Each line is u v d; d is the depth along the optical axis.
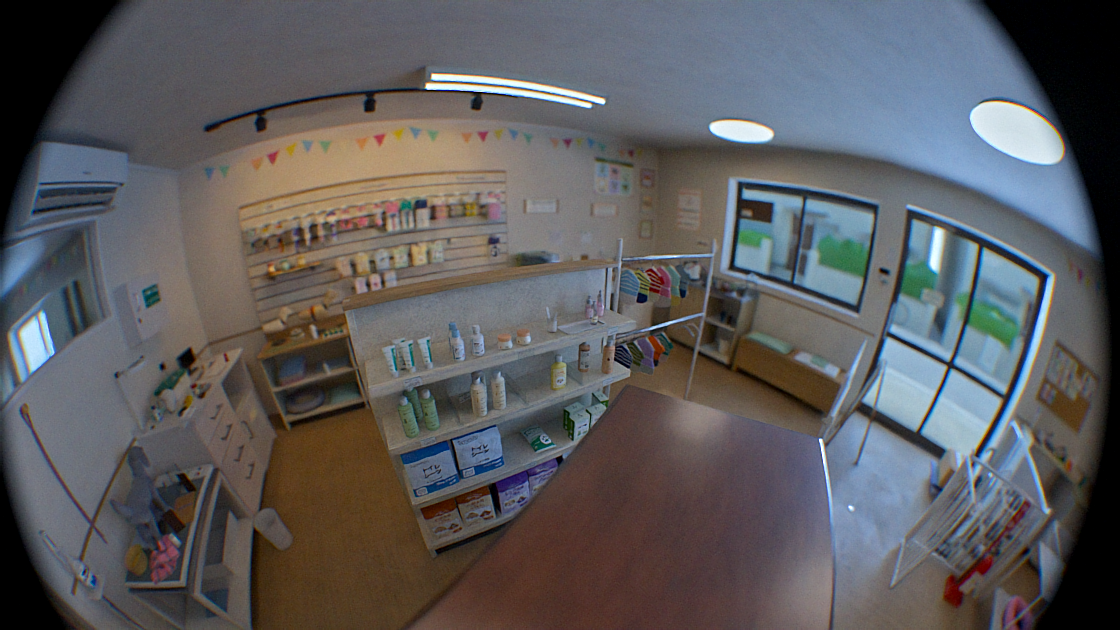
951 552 0.635
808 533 0.510
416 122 2.105
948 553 0.669
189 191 1.225
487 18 0.781
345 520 1.502
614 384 2.948
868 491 1.454
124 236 0.613
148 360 0.917
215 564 0.756
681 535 0.577
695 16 0.658
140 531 0.397
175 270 1.268
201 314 1.656
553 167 2.939
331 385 2.594
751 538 0.539
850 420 2.206
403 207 2.306
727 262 3.350
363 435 2.216
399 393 1.220
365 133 1.938
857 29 0.313
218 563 0.768
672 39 0.878
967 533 0.606
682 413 0.970
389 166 2.174
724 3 0.523
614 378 1.521
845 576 0.984
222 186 1.416
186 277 1.440
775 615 0.365
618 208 3.554
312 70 0.832
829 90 0.829
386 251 2.409
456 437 1.274
